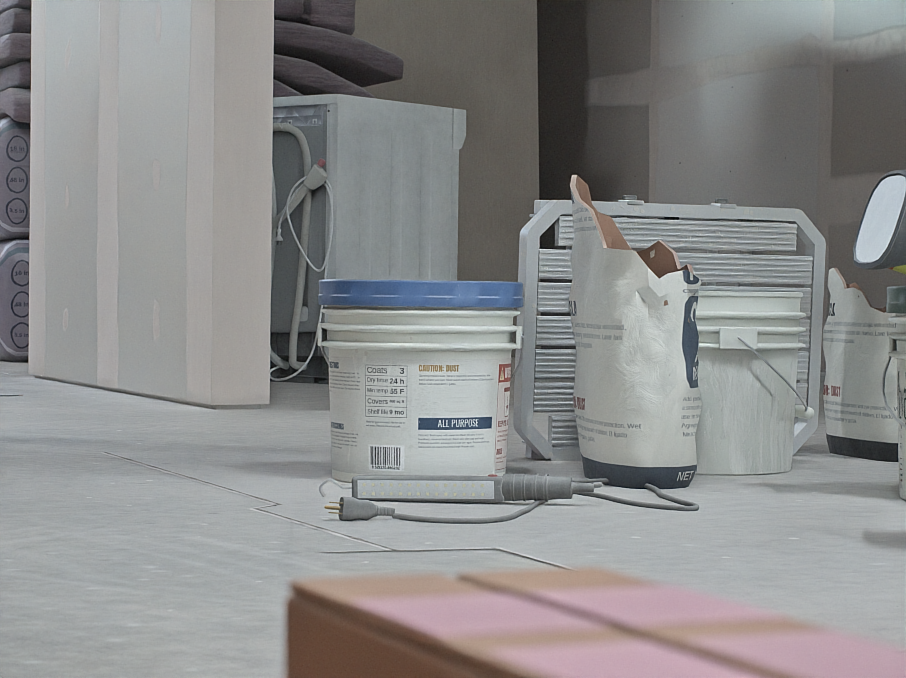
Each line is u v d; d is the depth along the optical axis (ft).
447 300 10.500
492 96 31.730
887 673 1.393
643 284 10.518
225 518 9.038
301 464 11.842
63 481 10.651
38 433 14.086
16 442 13.254
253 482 10.705
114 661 5.555
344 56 28.170
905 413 10.157
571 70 33.475
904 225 9.843
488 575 1.854
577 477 11.238
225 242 17.069
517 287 10.817
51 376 21.760
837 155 26.943
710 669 1.399
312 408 17.458
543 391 12.253
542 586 1.789
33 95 22.471
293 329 22.000
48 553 7.779
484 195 31.626
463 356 10.597
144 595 6.751
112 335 19.678
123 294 19.362
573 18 33.419
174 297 17.954
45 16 22.027
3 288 26.771
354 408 10.683
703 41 29.886
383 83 31.045
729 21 29.268
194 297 17.442
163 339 18.237
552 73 34.064
